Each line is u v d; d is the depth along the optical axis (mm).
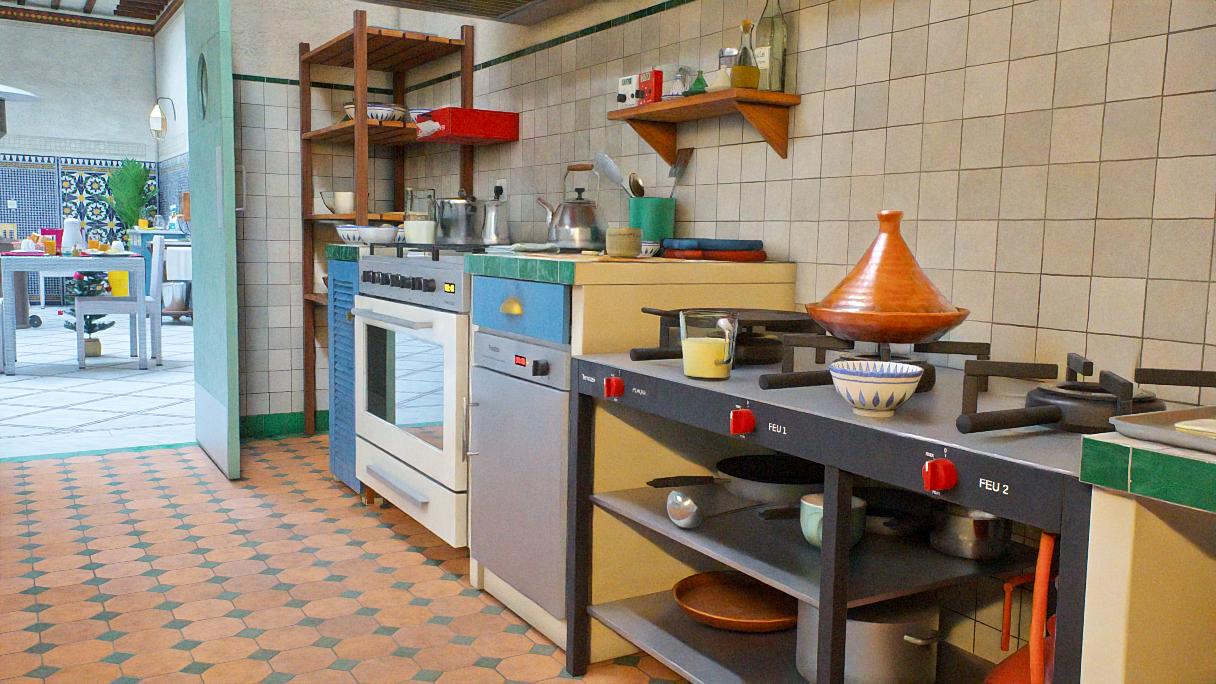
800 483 2277
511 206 3810
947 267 2061
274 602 2593
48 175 11677
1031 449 1263
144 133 12139
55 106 11650
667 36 2887
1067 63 1819
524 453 2377
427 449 2875
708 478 2105
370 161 4787
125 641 2341
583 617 2184
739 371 1938
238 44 4442
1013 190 1922
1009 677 1515
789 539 1865
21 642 2332
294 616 2502
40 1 11393
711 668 1883
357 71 3824
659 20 2919
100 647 2307
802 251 2430
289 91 4567
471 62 4054
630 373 1940
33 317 9178
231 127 3676
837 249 2328
